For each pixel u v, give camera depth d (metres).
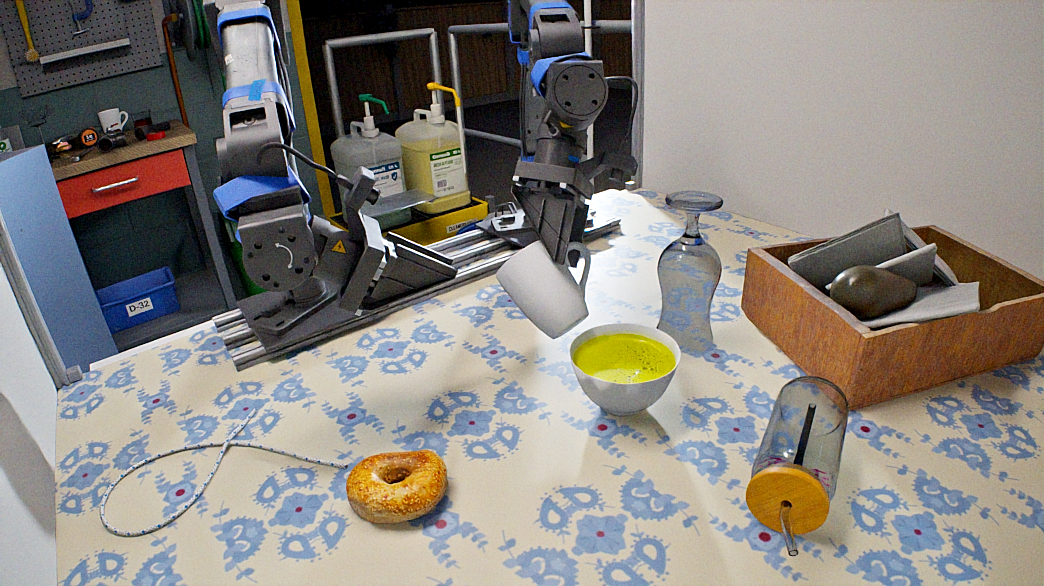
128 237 2.102
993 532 0.430
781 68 0.975
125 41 1.761
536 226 0.653
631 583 0.436
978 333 0.594
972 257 0.731
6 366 0.522
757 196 1.112
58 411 0.665
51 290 1.144
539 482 0.543
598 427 0.609
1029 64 0.655
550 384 0.683
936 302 0.583
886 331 0.558
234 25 0.556
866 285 0.586
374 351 0.769
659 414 0.621
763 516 0.466
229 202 0.476
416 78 9.832
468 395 0.672
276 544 0.483
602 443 0.586
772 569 0.434
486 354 0.748
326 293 0.841
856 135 0.909
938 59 0.757
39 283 1.104
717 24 1.045
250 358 0.744
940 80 0.766
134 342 1.797
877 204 0.919
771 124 1.032
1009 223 0.750
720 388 0.655
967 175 0.781
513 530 0.492
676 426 0.602
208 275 2.256
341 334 0.814
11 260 0.625
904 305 0.614
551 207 0.647
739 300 0.839
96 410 0.667
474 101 10.643
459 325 0.819
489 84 10.778
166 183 1.685
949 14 0.719
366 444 0.602
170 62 1.947
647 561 0.454
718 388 0.655
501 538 0.485
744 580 0.428
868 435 0.562
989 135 0.735
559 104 0.580
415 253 0.586
